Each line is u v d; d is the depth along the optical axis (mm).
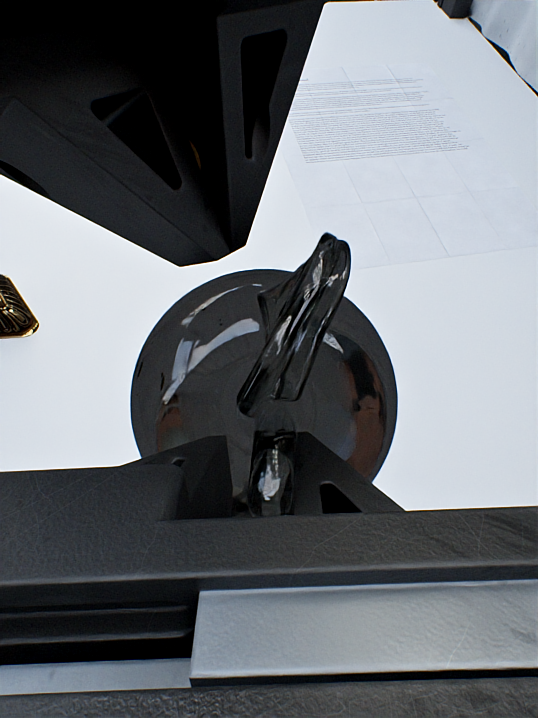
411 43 855
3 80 75
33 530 55
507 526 52
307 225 591
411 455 439
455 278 560
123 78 87
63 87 81
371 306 529
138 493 59
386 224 601
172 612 57
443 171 666
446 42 866
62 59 81
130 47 88
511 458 444
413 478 427
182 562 50
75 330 486
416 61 823
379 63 811
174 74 91
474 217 619
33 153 92
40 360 465
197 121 93
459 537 51
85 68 83
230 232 103
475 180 660
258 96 97
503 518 53
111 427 433
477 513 53
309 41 95
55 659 57
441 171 665
